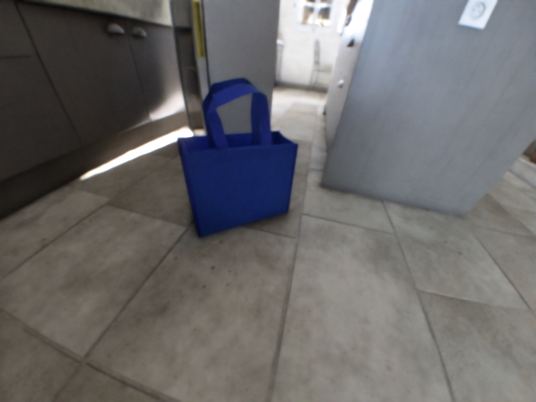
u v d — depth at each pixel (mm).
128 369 350
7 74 508
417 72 603
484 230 810
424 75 603
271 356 397
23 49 528
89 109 785
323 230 726
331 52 3971
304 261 605
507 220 893
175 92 1285
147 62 1010
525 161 1371
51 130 666
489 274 612
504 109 593
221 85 508
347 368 387
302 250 640
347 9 1116
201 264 563
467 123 651
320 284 545
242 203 639
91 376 331
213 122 455
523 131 612
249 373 369
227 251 610
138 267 532
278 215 774
